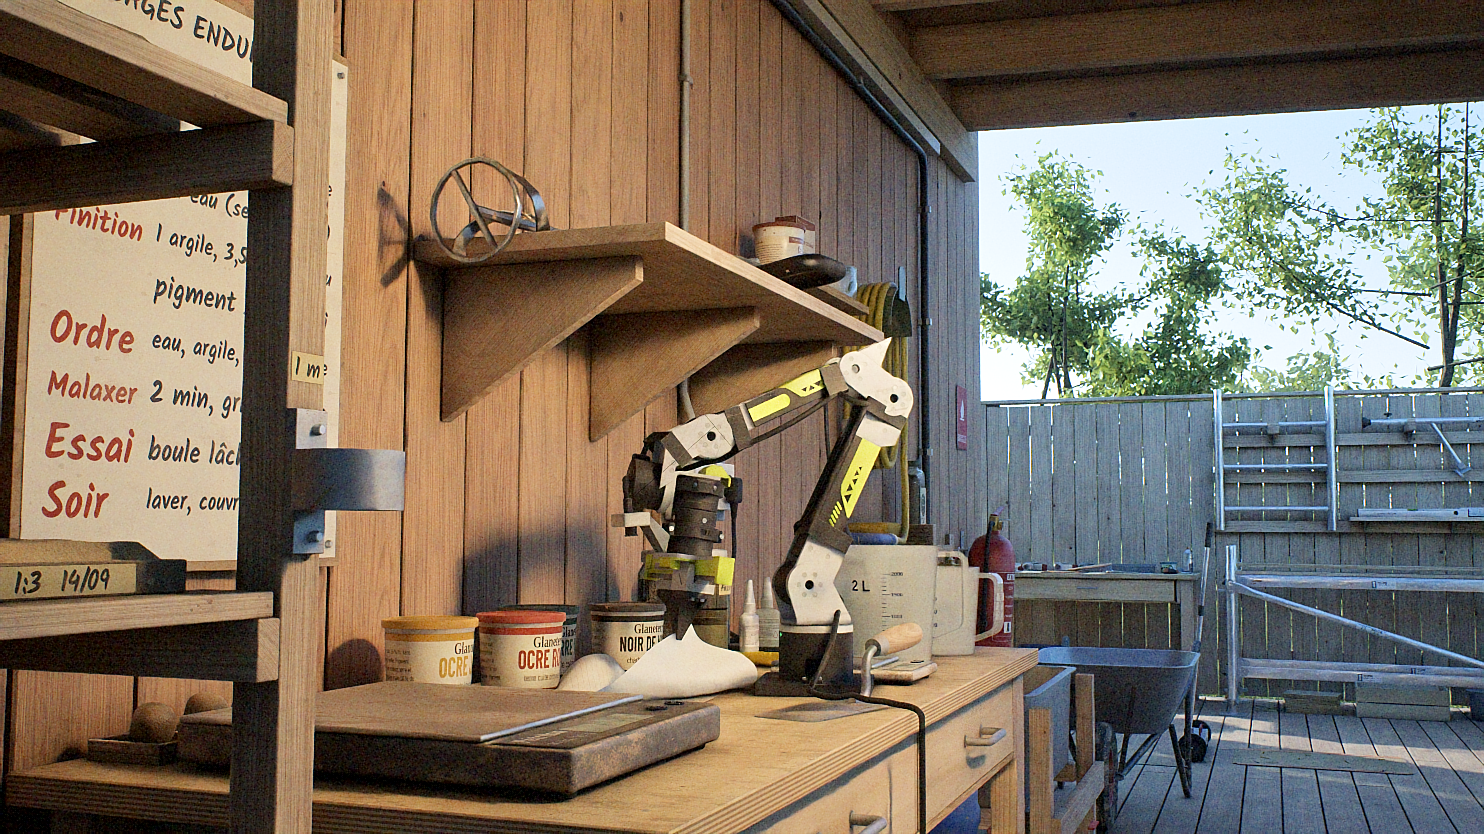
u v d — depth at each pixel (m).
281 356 0.959
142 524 1.287
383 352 1.682
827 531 1.732
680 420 2.526
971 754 1.967
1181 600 8.358
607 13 2.283
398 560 1.701
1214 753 6.662
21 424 1.165
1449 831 4.944
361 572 1.632
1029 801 3.068
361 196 1.649
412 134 1.755
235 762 0.948
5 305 1.109
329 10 1.008
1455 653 7.623
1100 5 3.995
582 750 1.045
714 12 2.730
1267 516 8.765
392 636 1.542
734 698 1.669
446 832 0.993
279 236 0.967
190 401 1.348
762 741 1.332
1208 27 3.931
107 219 1.256
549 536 2.058
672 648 1.682
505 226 1.960
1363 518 8.328
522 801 1.035
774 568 2.985
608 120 2.277
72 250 1.218
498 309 1.773
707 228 2.670
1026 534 9.301
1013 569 4.697
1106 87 4.617
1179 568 8.822
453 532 1.817
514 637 1.632
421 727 1.102
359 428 1.635
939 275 4.558
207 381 1.370
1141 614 8.998
